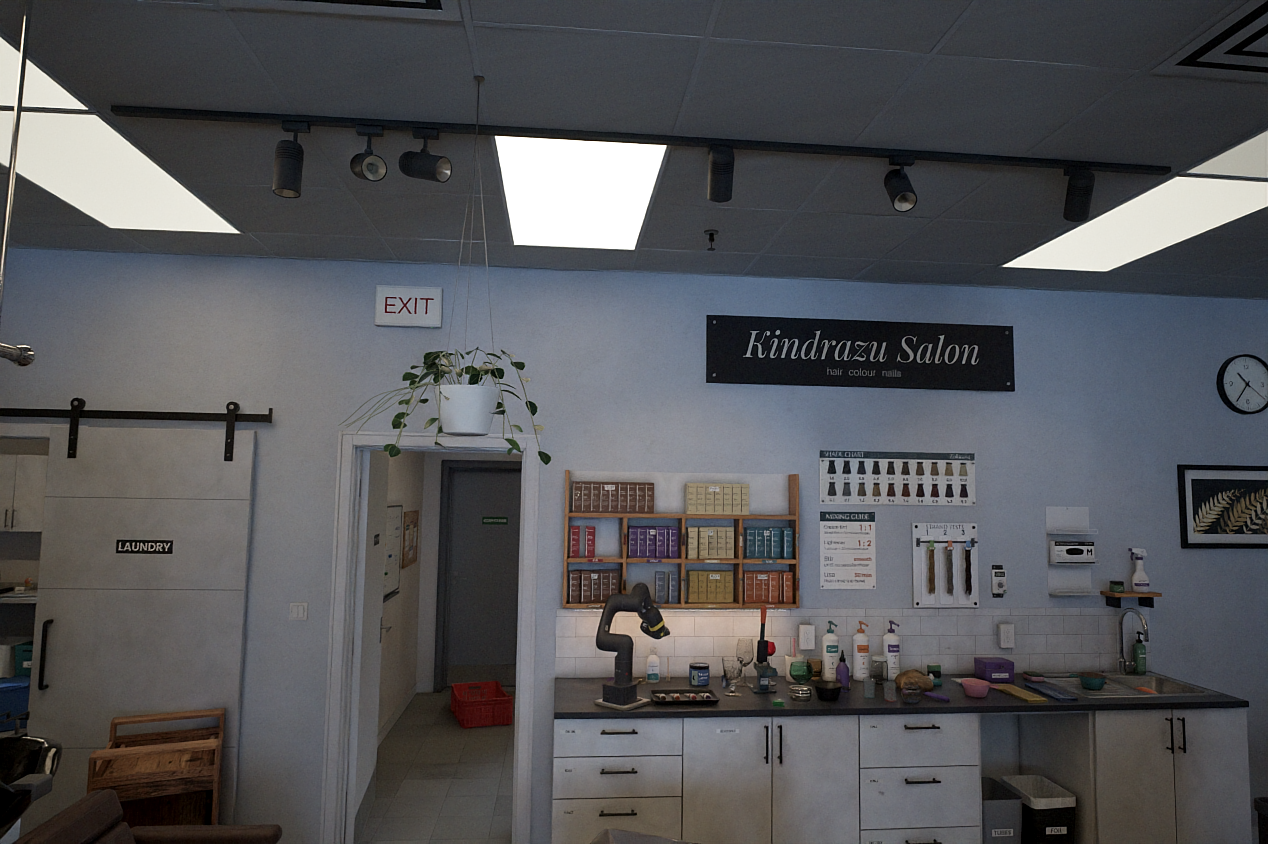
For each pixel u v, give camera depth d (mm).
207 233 3683
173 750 3166
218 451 3884
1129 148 2647
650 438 4161
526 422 4106
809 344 4262
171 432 3870
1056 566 4310
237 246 3877
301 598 3917
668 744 3421
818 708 3488
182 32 2049
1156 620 4340
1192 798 3627
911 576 4228
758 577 4072
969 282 4338
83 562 3775
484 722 6278
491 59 2165
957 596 4225
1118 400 4440
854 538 4212
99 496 3810
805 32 2016
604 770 3385
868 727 3512
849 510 4229
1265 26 1939
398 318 4043
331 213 3397
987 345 4361
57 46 2117
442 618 7397
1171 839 3600
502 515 7708
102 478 3819
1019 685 3956
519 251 3903
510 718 6356
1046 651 4254
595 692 3716
